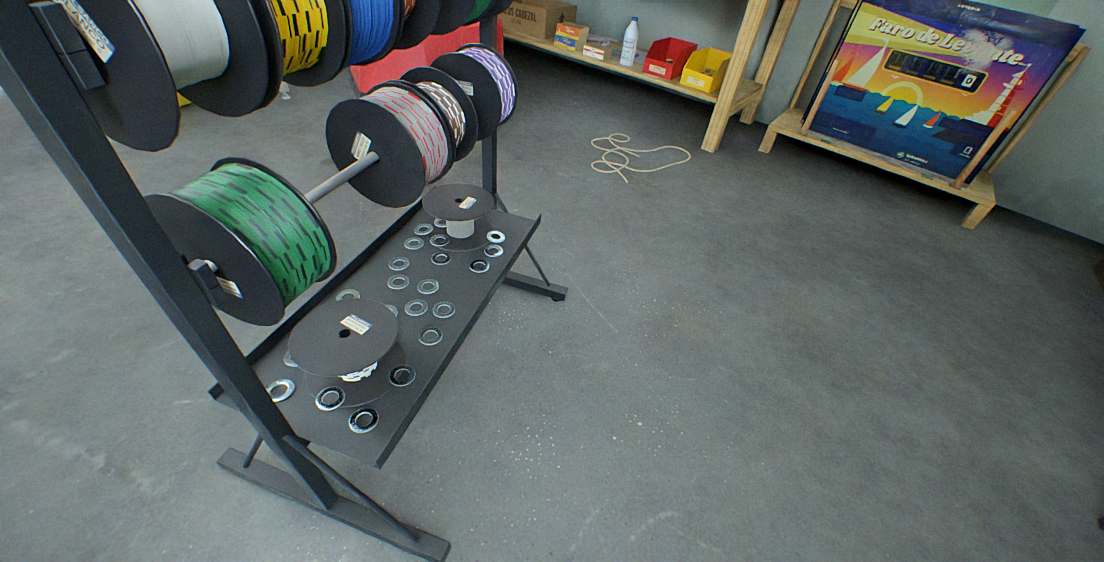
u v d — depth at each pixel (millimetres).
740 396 924
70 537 610
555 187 1516
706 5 2116
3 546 589
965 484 809
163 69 235
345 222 1253
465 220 791
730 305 1141
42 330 873
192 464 710
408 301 727
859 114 1676
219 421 772
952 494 792
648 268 1226
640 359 976
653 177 1644
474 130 645
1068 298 1317
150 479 685
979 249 1489
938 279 1324
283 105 1828
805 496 769
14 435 708
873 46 1553
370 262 791
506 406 855
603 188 1543
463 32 1649
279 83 321
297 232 378
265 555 625
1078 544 732
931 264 1384
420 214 919
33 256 1029
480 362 929
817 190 1703
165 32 254
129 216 288
